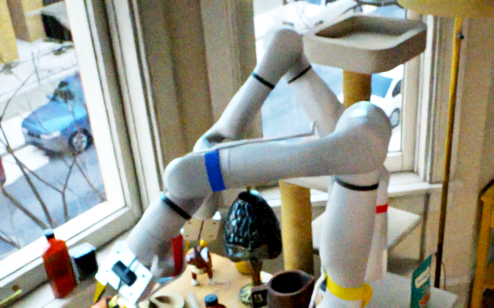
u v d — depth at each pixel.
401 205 2.748
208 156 1.233
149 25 2.123
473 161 2.714
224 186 1.241
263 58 1.709
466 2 1.963
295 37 1.700
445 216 2.570
